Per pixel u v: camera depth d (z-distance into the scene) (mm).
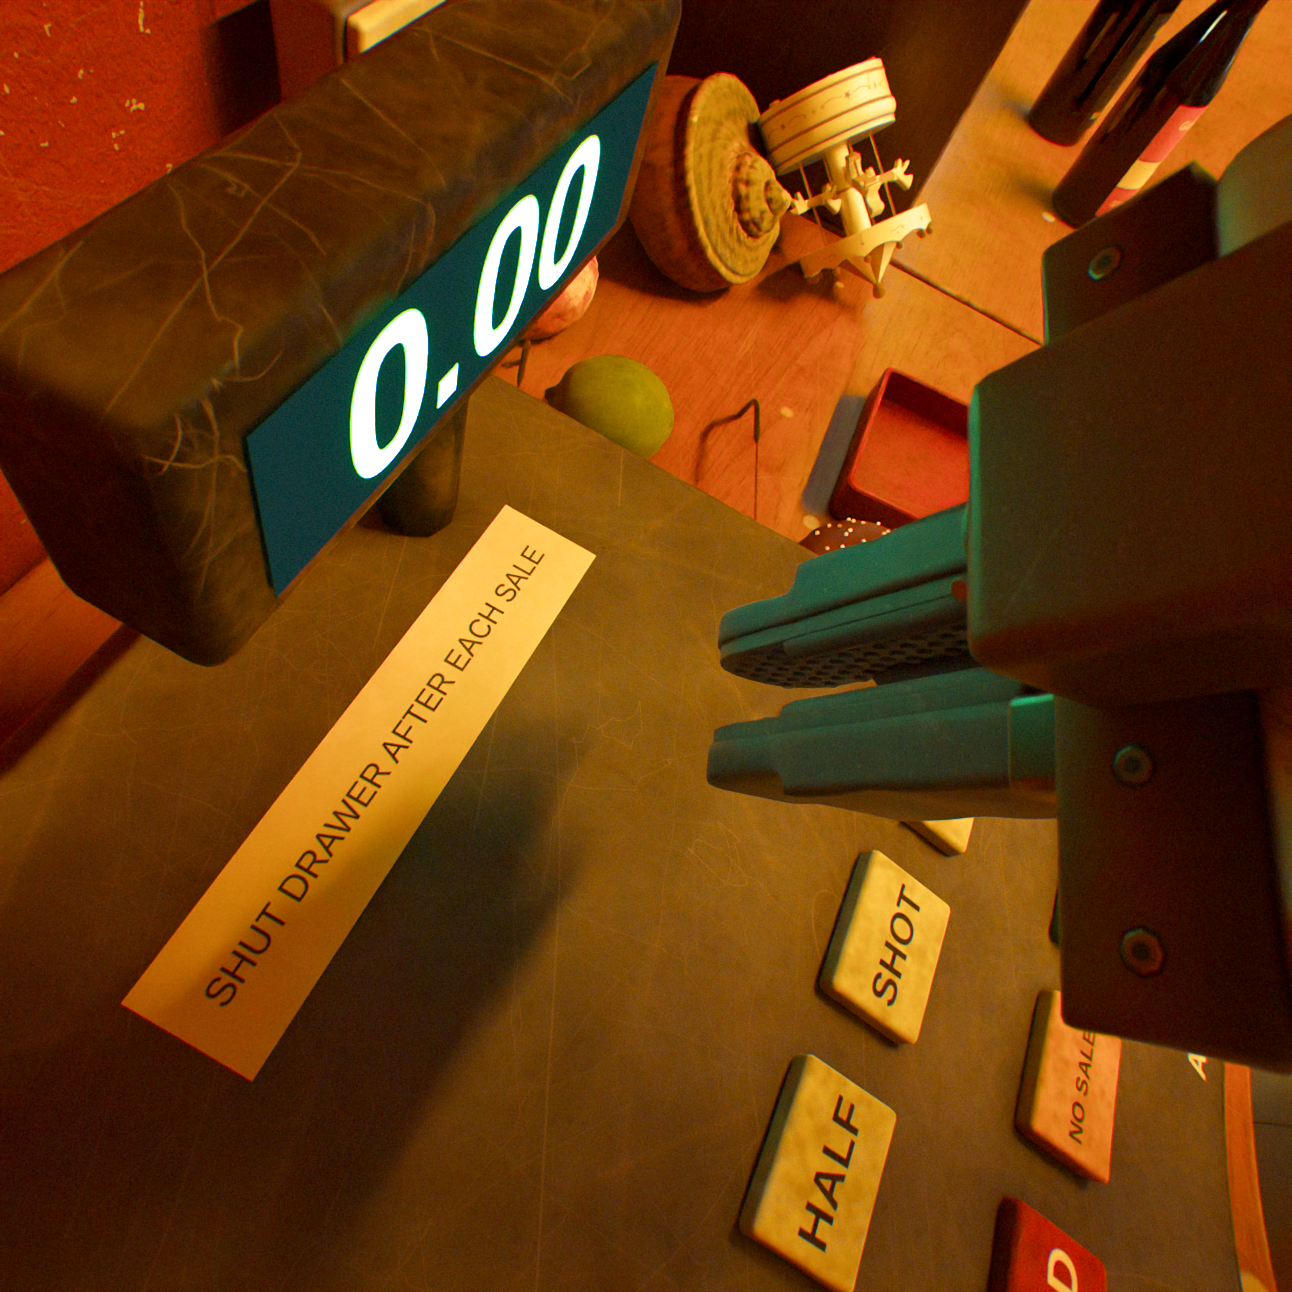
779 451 565
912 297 683
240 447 115
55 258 108
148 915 181
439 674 223
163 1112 166
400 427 158
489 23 158
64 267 107
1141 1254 243
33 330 102
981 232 756
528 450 267
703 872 217
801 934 224
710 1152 194
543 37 160
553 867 207
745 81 651
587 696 231
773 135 589
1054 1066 243
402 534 242
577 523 258
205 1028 174
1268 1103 810
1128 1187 249
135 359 103
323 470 139
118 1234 157
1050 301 113
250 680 211
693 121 542
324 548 156
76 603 404
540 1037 188
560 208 177
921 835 256
